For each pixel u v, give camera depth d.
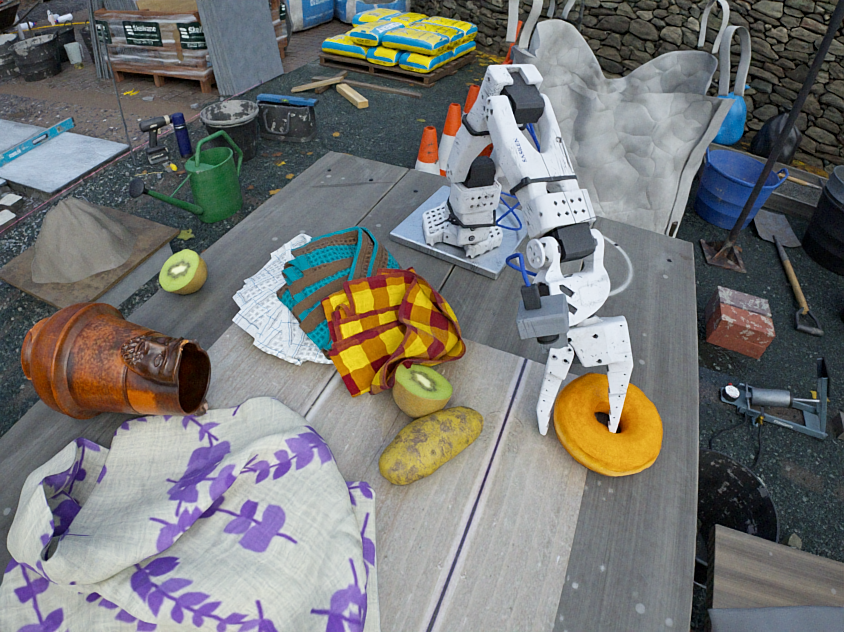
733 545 0.524
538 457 0.422
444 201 0.672
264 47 3.482
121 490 0.363
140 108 3.237
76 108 3.316
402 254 0.627
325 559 0.317
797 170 2.874
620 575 0.351
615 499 0.397
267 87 3.516
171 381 0.367
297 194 0.722
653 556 0.362
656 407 0.470
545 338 0.355
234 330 0.511
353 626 0.285
